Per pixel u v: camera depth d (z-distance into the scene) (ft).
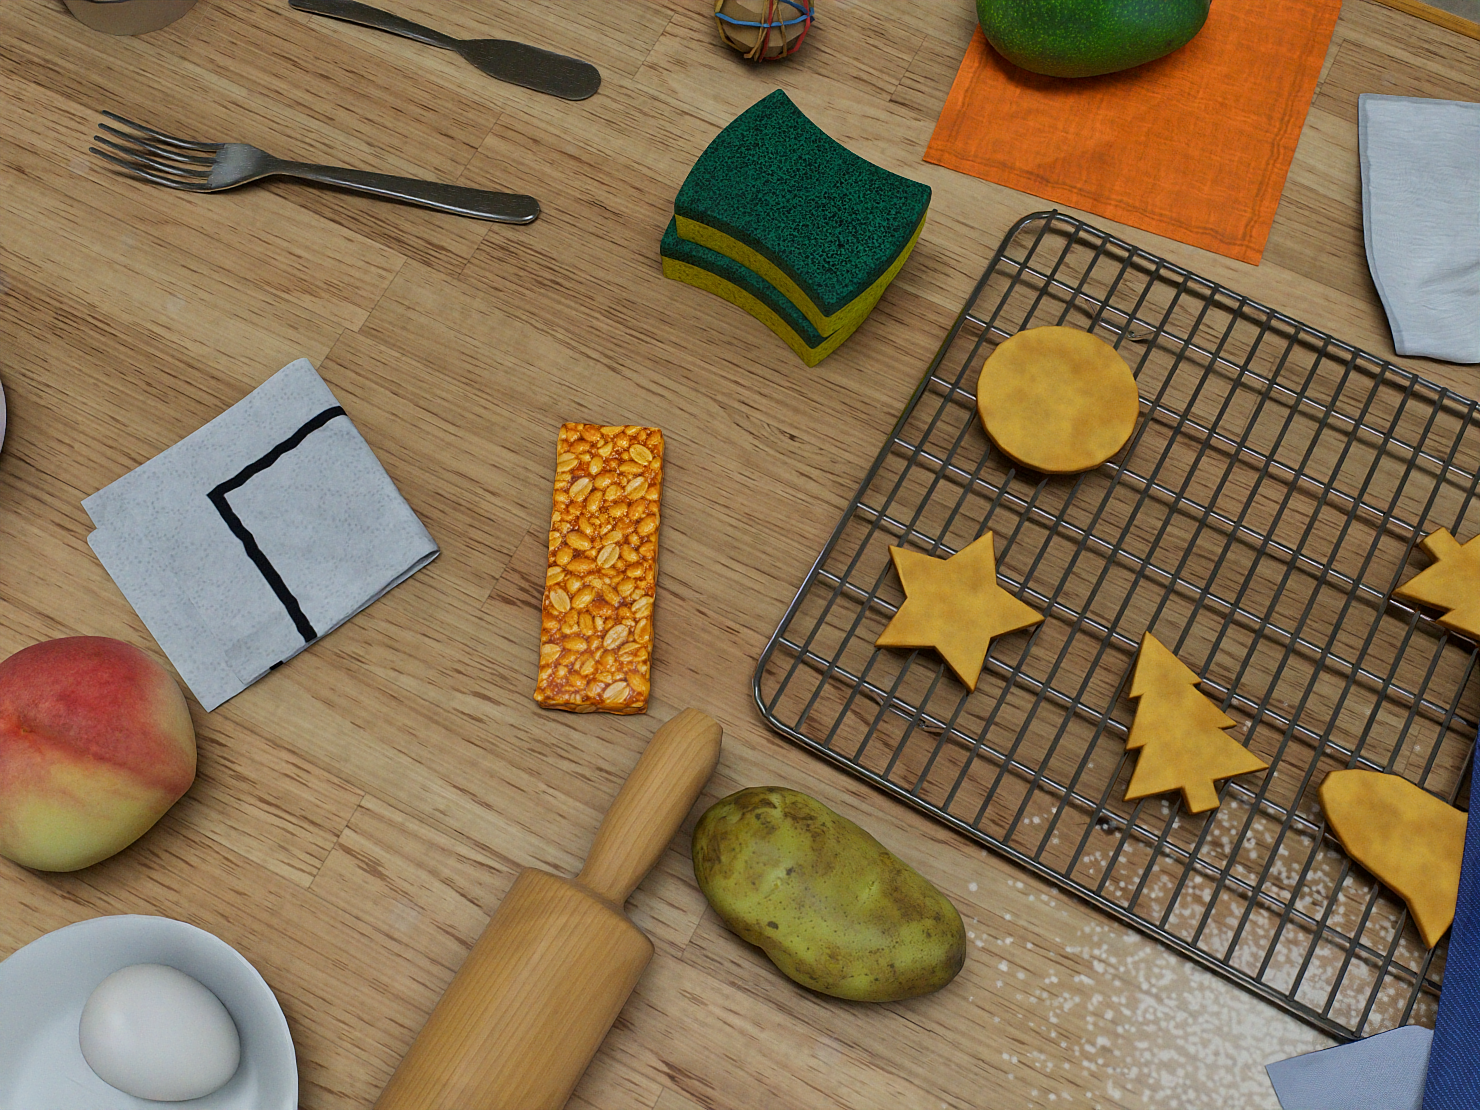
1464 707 2.084
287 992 1.969
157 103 2.431
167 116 2.422
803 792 2.051
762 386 2.255
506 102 2.427
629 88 2.434
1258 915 1.993
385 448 2.226
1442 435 2.220
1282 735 2.073
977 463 2.211
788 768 2.062
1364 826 1.952
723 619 2.134
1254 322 2.285
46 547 2.178
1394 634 2.120
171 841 2.036
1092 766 2.060
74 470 2.218
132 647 1.958
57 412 2.249
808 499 2.194
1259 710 2.025
